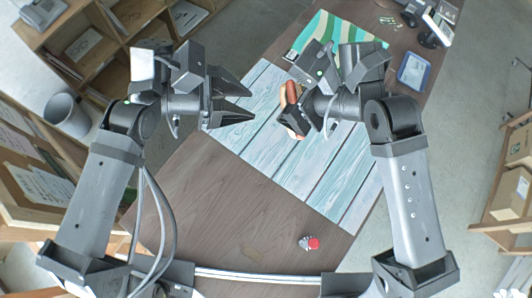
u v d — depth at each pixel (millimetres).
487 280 1495
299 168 816
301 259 725
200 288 685
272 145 837
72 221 296
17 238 387
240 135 844
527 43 2359
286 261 722
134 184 1657
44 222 436
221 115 457
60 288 655
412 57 981
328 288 675
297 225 759
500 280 1491
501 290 1400
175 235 409
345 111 426
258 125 858
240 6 2214
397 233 330
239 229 748
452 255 305
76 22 1419
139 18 1548
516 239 1486
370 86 381
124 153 339
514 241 1481
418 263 300
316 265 721
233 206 770
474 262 1544
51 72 1473
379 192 800
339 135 858
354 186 802
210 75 464
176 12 2043
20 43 1166
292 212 771
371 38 1005
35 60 1318
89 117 1762
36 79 1394
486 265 1534
